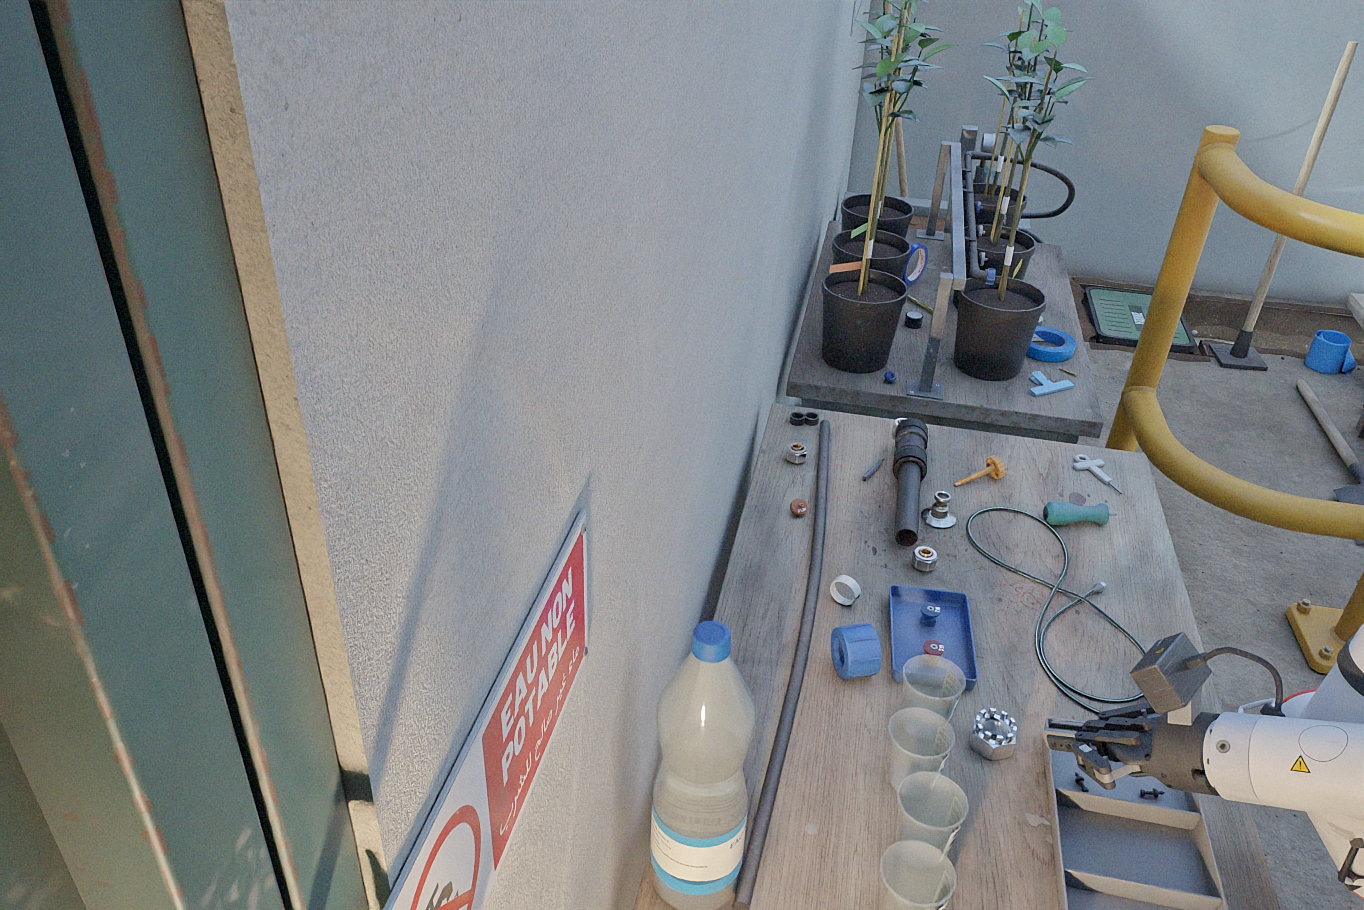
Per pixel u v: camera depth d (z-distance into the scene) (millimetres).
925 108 4227
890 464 1653
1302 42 3833
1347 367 3767
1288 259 4246
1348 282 4245
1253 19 3827
